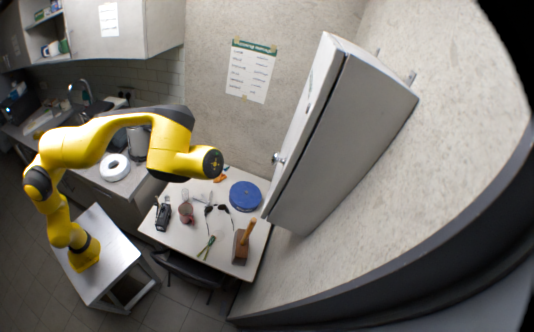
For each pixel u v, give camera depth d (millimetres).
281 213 514
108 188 986
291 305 439
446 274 124
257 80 853
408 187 185
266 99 916
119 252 991
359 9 388
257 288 917
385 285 197
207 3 611
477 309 66
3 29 508
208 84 969
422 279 153
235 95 964
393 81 176
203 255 1011
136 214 1201
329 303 318
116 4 454
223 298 1576
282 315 535
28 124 1251
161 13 556
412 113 188
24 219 1712
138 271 1626
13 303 1194
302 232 538
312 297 355
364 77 199
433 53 111
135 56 643
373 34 328
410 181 183
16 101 1121
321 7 463
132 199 1051
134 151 1050
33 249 1555
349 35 501
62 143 380
